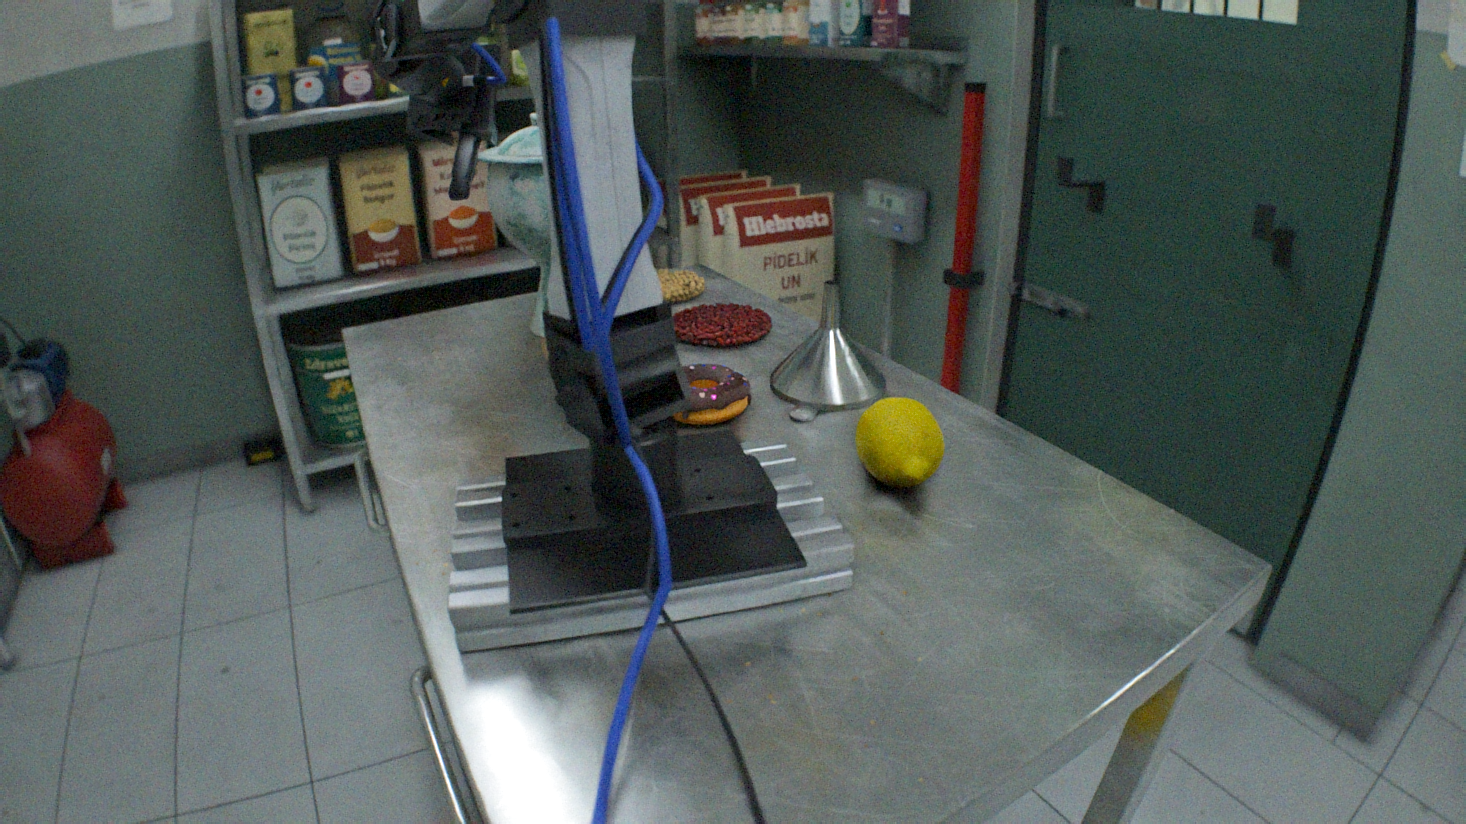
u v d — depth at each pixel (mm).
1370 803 1103
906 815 376
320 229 2025
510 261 2223
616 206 489
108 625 1609
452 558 532
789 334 1026
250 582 1836
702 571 503
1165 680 485
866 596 547
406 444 755
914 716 441
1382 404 1185
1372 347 1188
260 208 2231
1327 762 1226
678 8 2708
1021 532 612
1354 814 1093
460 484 611
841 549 536
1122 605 521
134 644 1564
